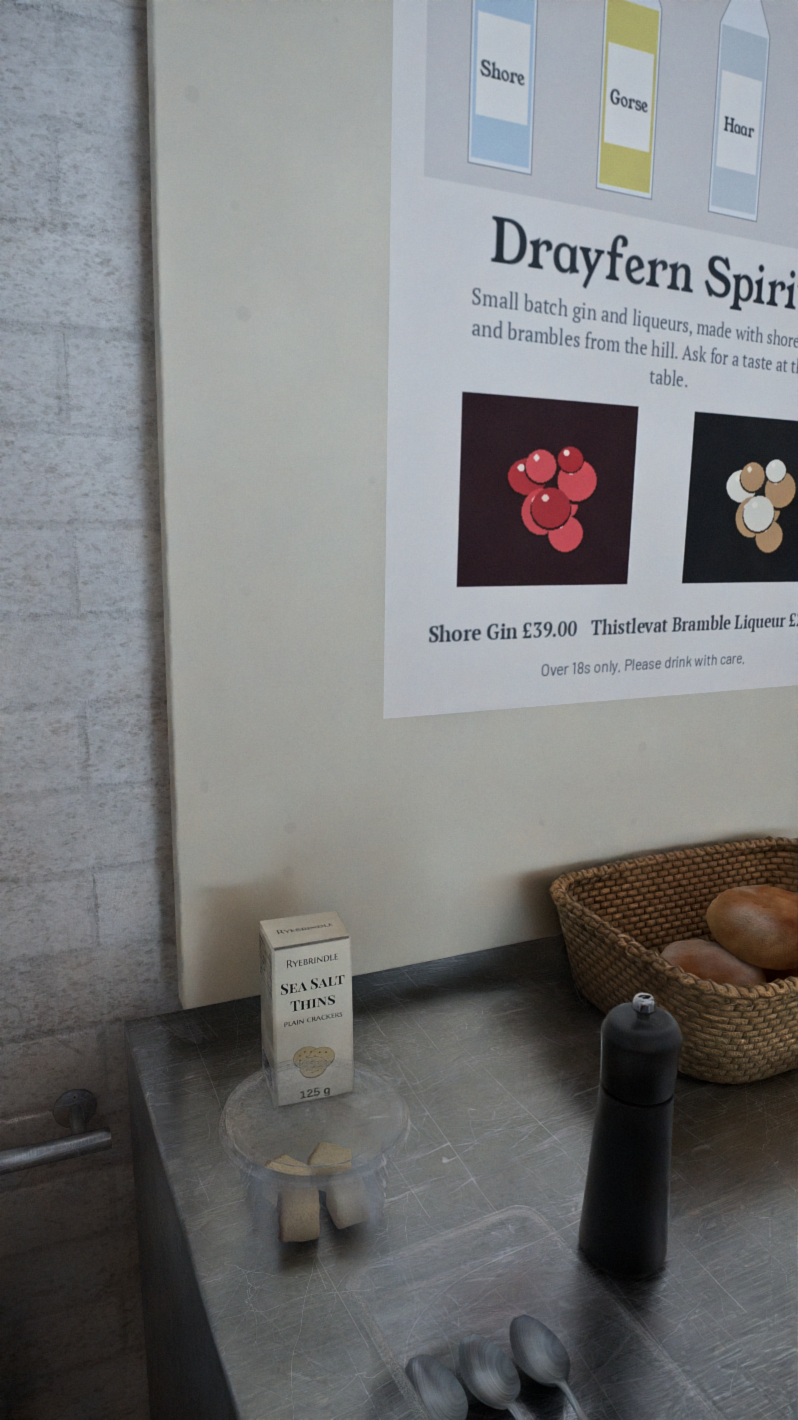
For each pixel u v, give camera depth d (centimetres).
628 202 81.9
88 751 77.0
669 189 83.4
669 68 80.9
